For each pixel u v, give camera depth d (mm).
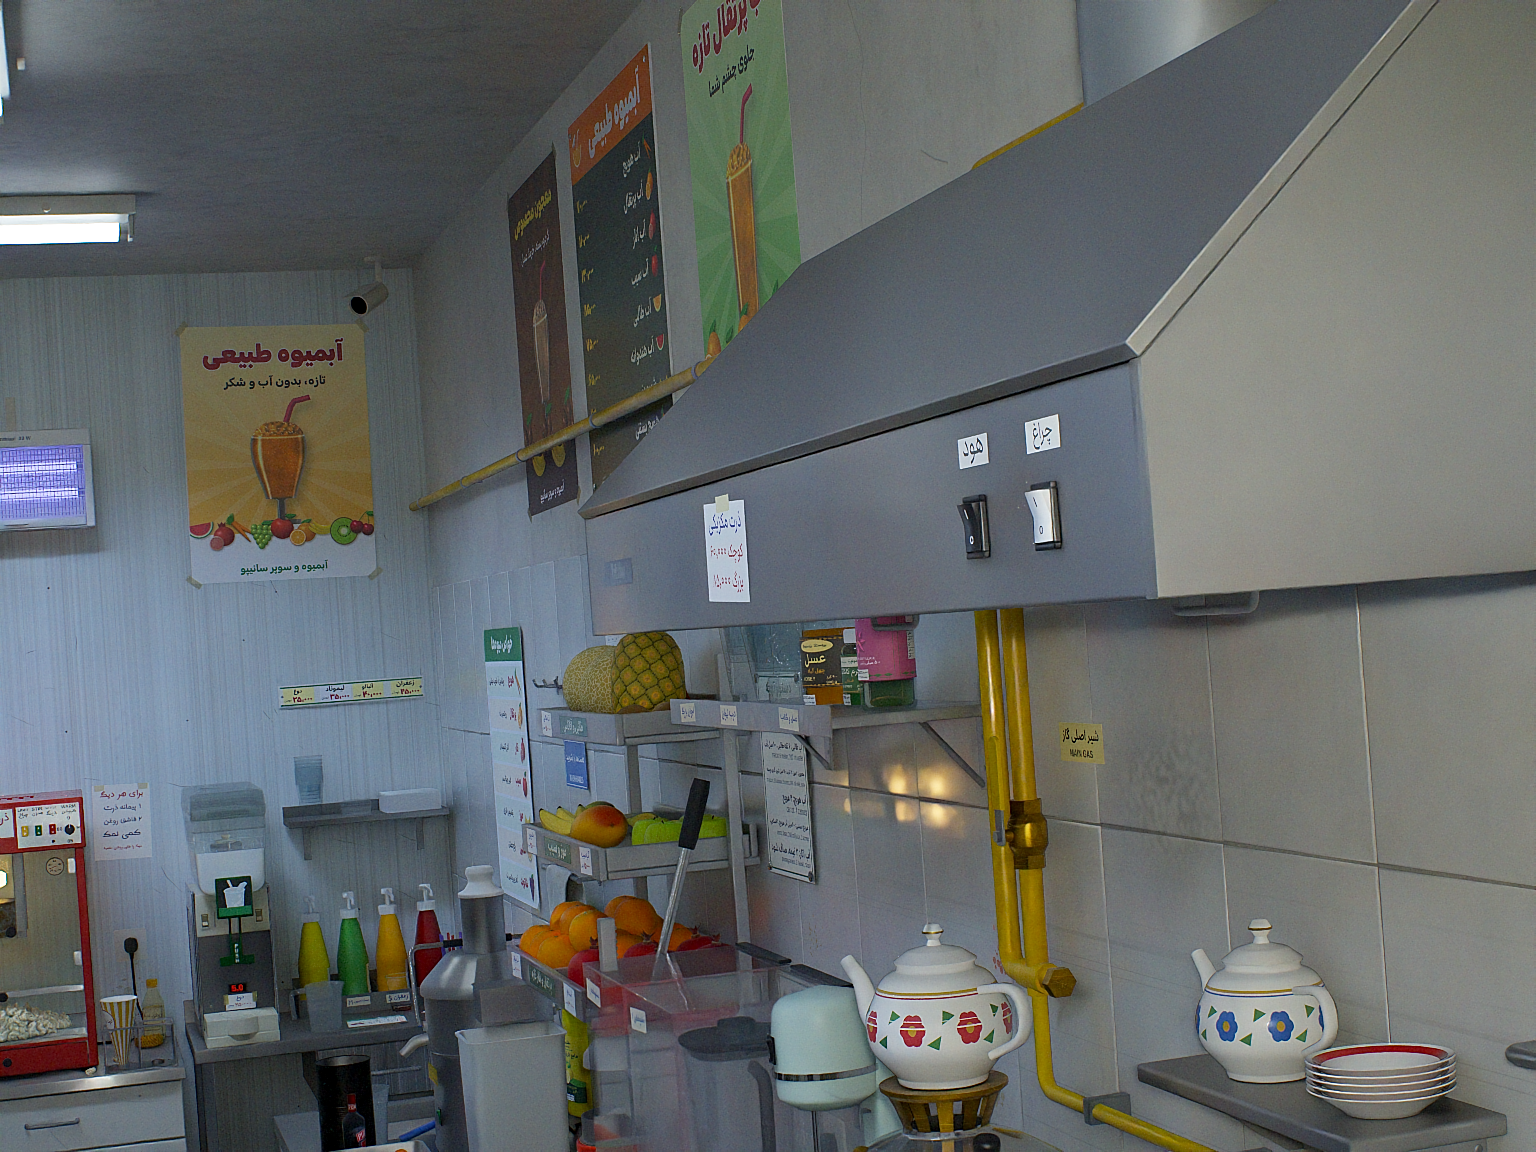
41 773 5916
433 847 6217
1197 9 1594
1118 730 2214
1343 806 1828
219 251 5791
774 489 1546
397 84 4206
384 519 6218
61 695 5941
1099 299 1115
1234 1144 2037
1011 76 2372
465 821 5943
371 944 6154
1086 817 2297
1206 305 1030
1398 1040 1770
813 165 2992
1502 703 1615
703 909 3730
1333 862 1848
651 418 3855
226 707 6067
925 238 1693
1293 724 1896
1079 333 1095
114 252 5691
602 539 2041
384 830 6179
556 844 3579
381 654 6199
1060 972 2294
